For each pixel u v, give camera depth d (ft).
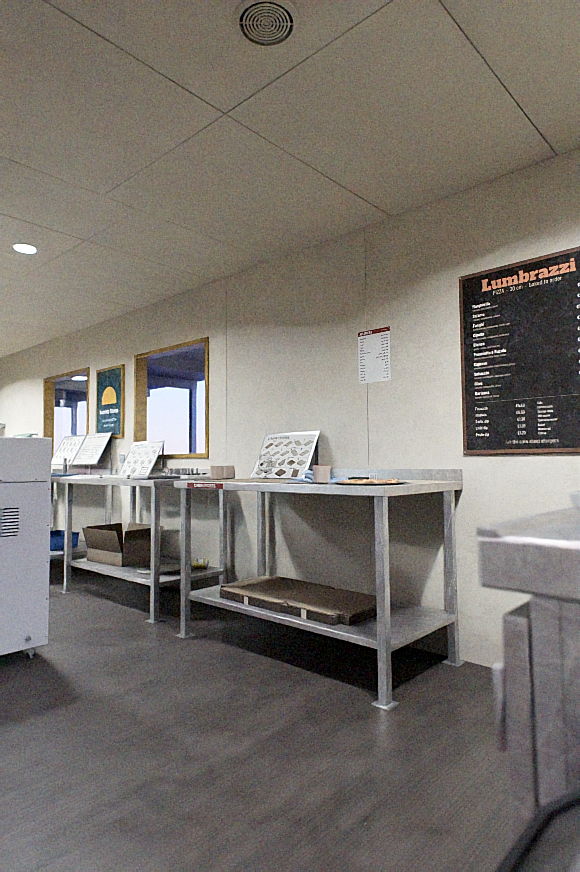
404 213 9.618
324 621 8.041
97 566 12.752
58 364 18.700
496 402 8.328
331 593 9.233
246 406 12.210
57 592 13.425
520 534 1.378
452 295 8.941
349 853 4.406
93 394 16.974
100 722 6.654
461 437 8.743
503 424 8.243
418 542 9.192
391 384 9.664
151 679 7.944
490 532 1.352
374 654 8.874
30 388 20.196
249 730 6.405
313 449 10.449
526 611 1.352
